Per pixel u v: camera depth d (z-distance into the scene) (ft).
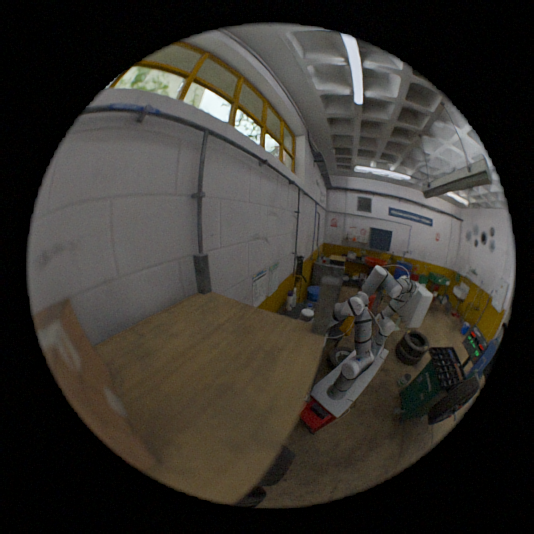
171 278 1.639
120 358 0.556
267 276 4.270
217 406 0.510
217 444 0.290
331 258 10.530
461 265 7.042
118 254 0.963
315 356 0.894
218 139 1.703
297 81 2.266
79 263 0.539
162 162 1.129
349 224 14.317
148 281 1.339
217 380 0.676
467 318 4.567
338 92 2.420
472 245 4.933
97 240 0.713
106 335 0.788
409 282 2.559
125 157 0.703
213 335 1.052
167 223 1.456
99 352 0.474
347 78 1.646
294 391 0.639
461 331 4.156
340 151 8.236
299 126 4.632
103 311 0.799
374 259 8.677
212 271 2.318
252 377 0.730
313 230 9.638
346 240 14.244
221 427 0.392
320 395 2.529
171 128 0.995
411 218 10.711
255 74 1.603
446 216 7.971
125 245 1.025
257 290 3.827
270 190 3.535
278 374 0.760
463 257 6.684
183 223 1.667
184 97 1.057
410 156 4.790
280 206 4.253
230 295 2.854
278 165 3.647
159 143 0.976
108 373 0.362
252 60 1.043
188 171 1.495
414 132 2.692
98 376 0.224
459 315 6.055
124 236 0.997
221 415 0.461
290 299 5.437
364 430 2.214
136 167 0.875
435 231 9.367
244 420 0.453
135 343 0.752
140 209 1.097
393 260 12.892
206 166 1.719
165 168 1.197
